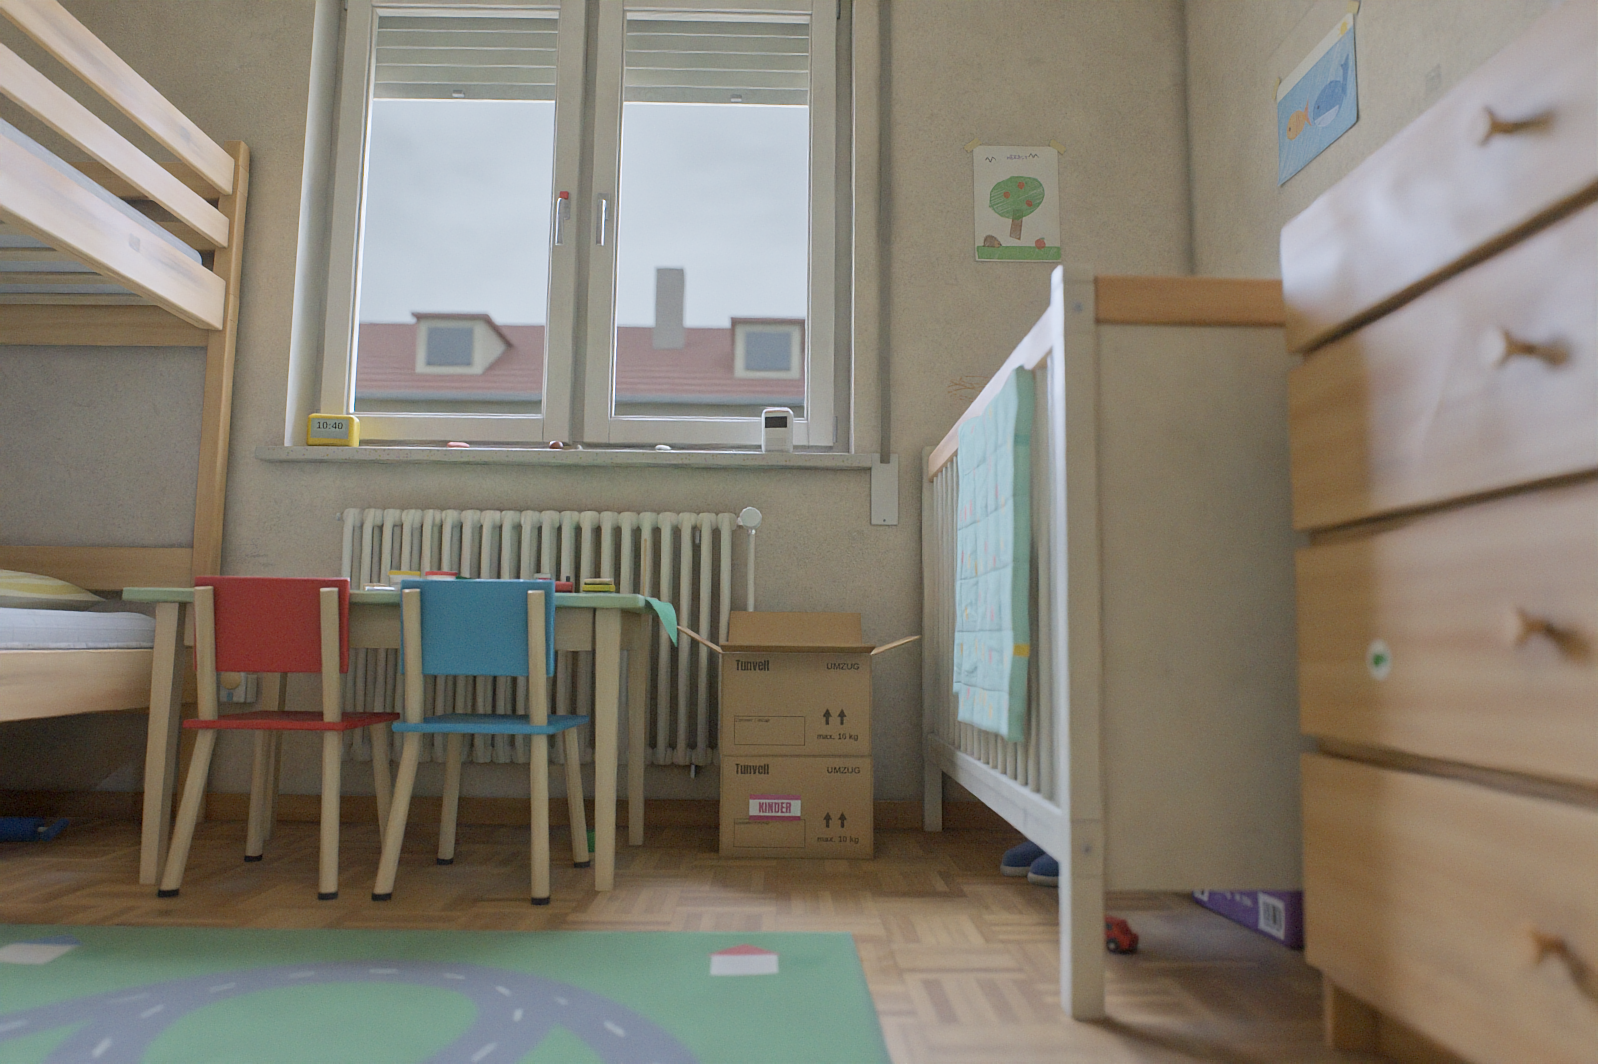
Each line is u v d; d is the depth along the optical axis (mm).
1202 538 1264
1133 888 1220
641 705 2228
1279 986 1310
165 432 2506
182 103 2590
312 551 2486
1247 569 1262
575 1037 1107
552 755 2377
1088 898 1206
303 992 1230
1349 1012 1103
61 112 1889
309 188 2618
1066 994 1211
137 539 2478
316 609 1774
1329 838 1077
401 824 1732
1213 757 1238
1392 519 1009
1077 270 1282
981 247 2599
